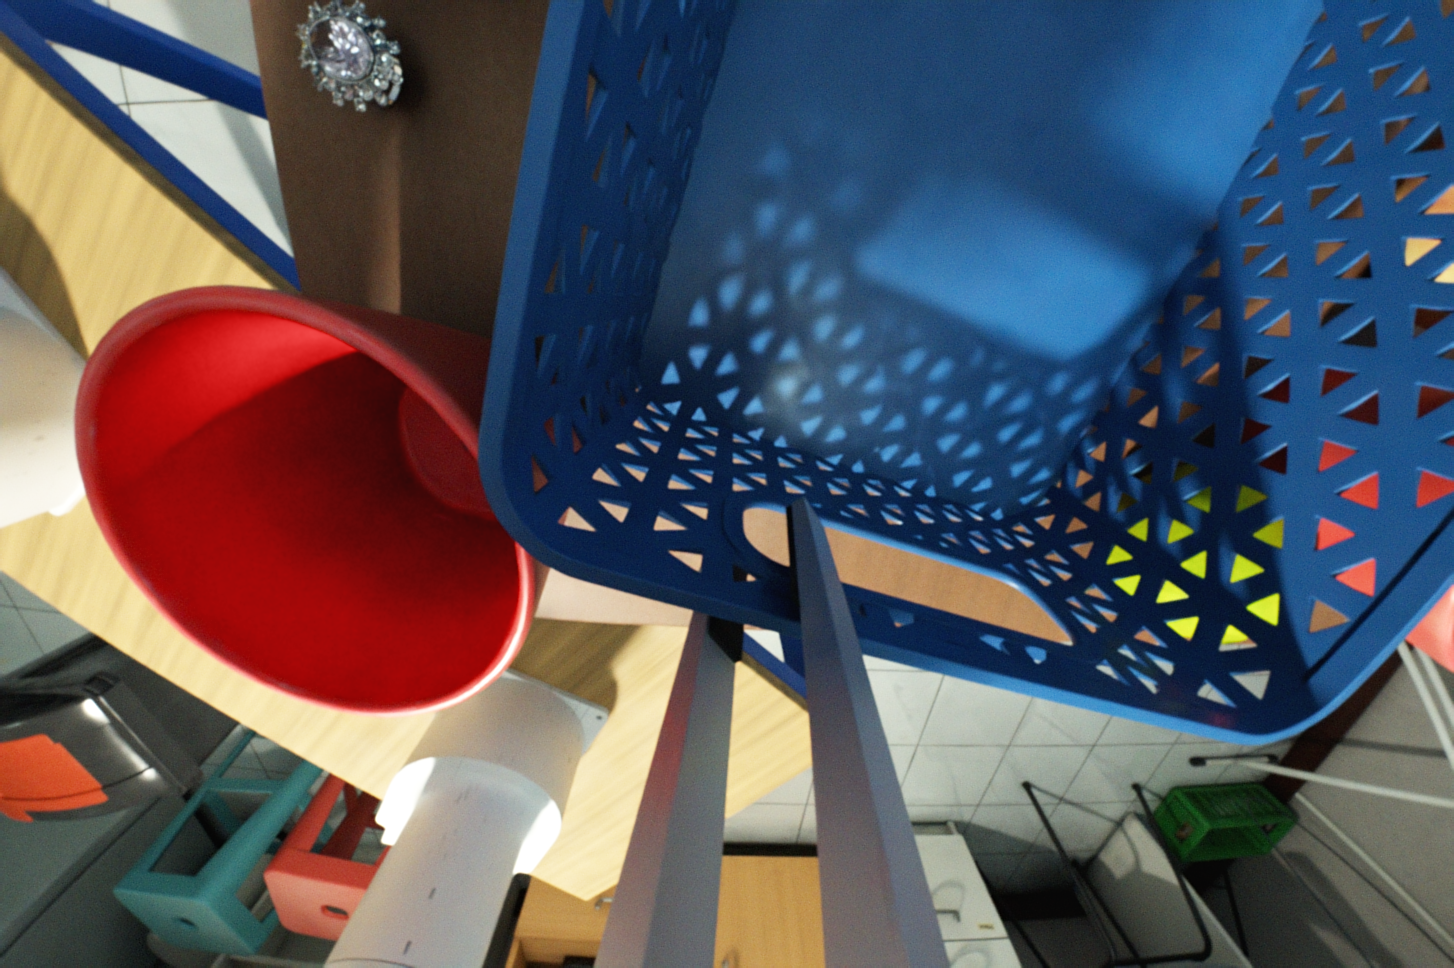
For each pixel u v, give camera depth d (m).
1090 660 0.104
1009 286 0.158
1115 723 1.304
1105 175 0.144
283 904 0.866
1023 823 1.492
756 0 0.127
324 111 0.140
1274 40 0.127
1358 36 0.111
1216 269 0.161
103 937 1.107
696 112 0.124
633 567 0.080
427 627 0.138
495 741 0.300
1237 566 0.142
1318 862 1.265
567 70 0.050
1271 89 0.133
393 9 0.130
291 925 0.901
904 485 0.188
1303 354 0.116
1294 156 0.126
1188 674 0.115
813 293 0.159
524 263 0.058
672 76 0.092
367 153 0.145
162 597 0.102
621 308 0.117
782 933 1.237
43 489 0.254
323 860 0.853
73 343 0.251
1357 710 1.221
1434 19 0.093
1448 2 0.121
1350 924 1.149
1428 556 0.084
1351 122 0.112
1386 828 1.114
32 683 0.657
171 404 0.097
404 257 0.158
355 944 0.208
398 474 0.174
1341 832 1.214
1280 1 0.123
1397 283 0.098
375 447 0.166
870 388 0.172
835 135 0.140
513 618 0.111
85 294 0.240
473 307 0.165
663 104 0.093
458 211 0.153
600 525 0.090
